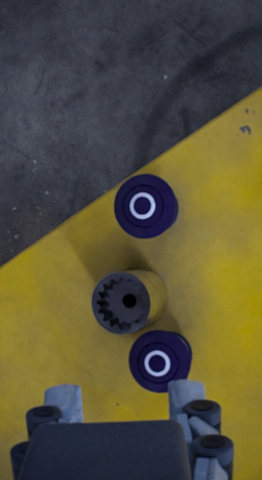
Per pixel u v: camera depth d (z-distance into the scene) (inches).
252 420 14.64
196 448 6.86
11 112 58.03
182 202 15.27
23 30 57.83
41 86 57.11
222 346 14.91
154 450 4.39
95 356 15.91
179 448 4.41
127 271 14.18
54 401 8.40
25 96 57.60
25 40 57.74
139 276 14.00
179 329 15.25
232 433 14.79
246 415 14.69
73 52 56.17
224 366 14.89
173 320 15.30
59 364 16.21
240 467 14.70
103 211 15.89
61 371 16.19
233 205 14.88
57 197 56.43
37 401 16.40
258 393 14.62
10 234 57.85
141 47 54.17
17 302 16.60
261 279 14.65
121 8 54.80
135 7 54.39
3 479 16.74
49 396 8.61
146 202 13.77
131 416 15.59
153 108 53.78
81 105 55.84
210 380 14.99
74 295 16.10
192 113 52.72
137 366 13.87
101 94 55.27
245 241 14.78
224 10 51.87
